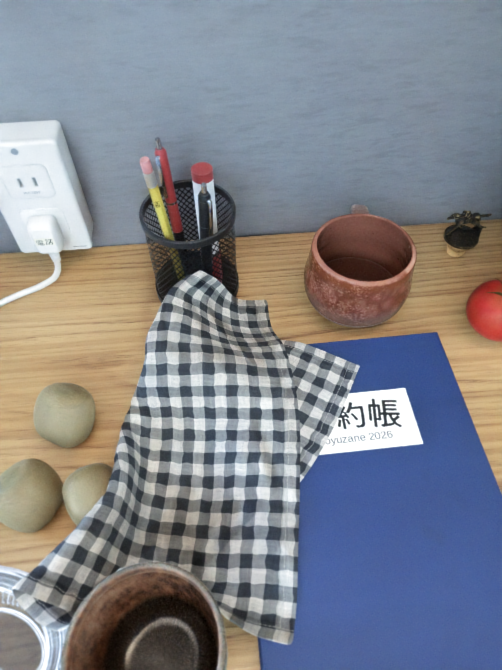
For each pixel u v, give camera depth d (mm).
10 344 475
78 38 385
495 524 361
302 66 417
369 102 447
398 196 535
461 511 367
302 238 554
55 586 313
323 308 459
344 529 360
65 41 386
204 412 412
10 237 532
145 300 505
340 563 347
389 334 479
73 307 501
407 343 452
